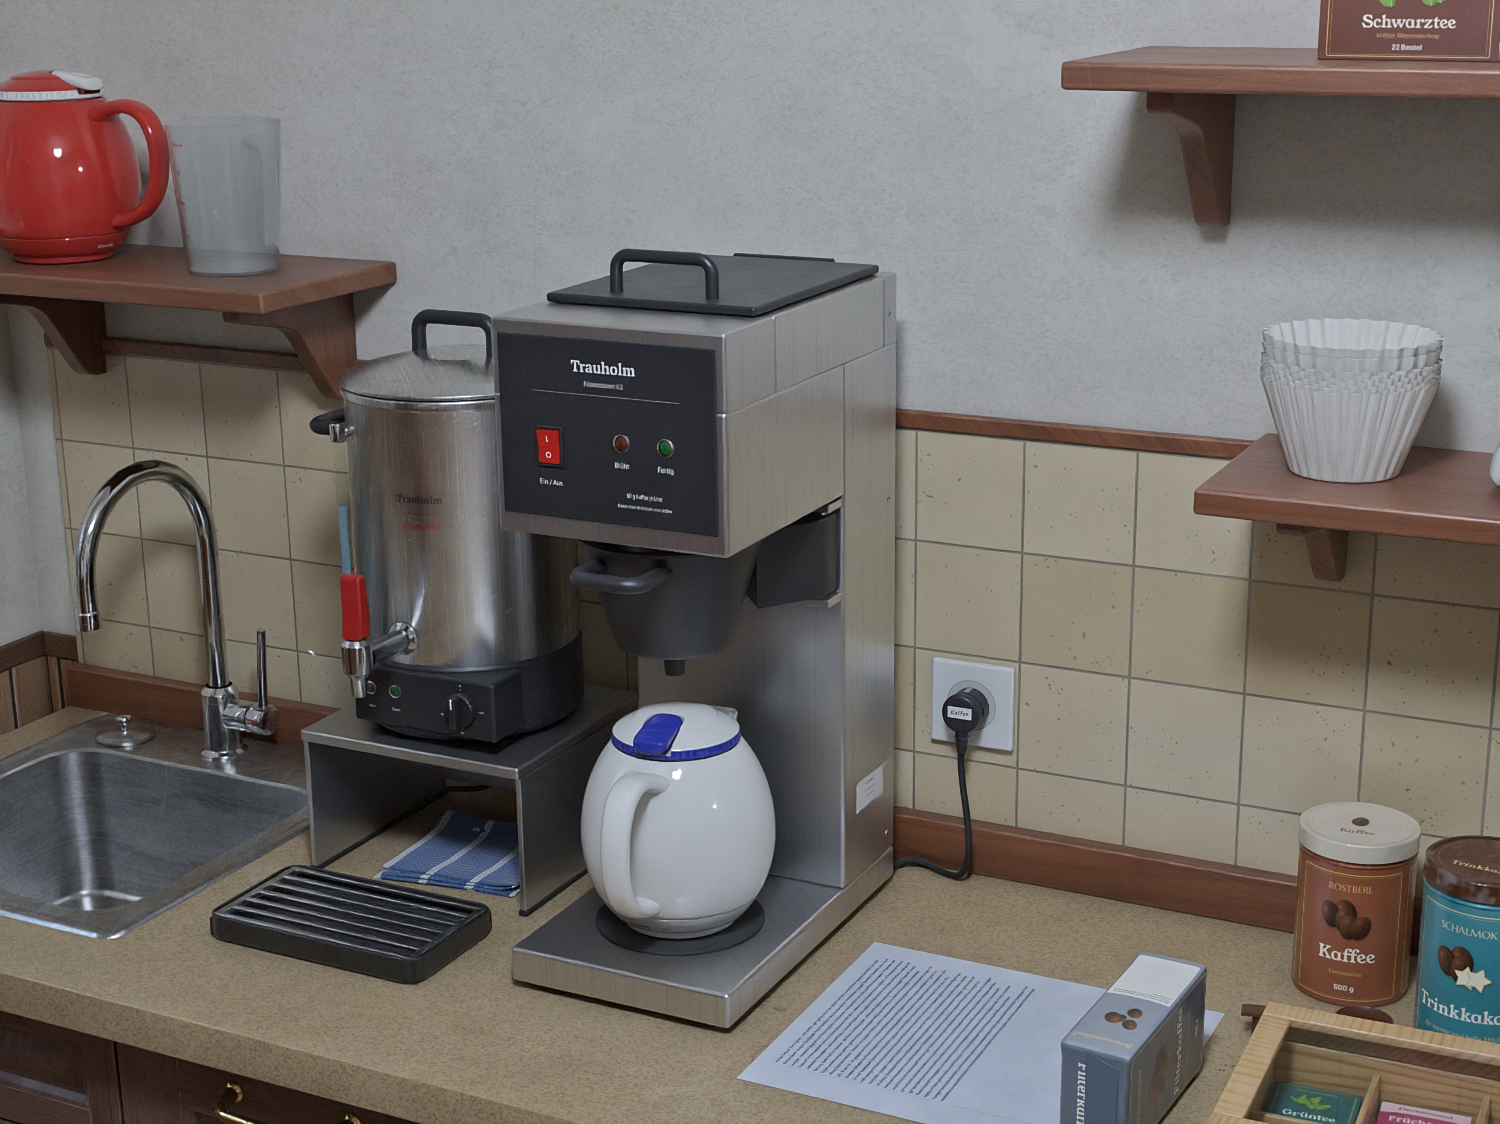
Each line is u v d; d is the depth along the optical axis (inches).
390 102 90.56
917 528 84.36
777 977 76.71
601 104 86.19
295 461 97.19
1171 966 70.09
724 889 75.59
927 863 86.46
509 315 71.35
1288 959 78.82
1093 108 77.47
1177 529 79.69
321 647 99.24
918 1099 69.78
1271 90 65.86
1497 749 76.50
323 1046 73.65
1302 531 70.31
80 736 101.89
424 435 79.98
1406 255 73.96
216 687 99.50
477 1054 72.99
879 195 81.93
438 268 91.58
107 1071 80.36
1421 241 73.63
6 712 105.61
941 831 86.28
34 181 90.19
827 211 83.03
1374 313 74.92
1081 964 78.66
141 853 100.33
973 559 83.64
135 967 79.42
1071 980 77.49
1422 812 78.28
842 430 76.27
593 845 76.22
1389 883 74.02
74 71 92.06
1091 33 76.83
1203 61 67.61
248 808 96.94
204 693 98.18
